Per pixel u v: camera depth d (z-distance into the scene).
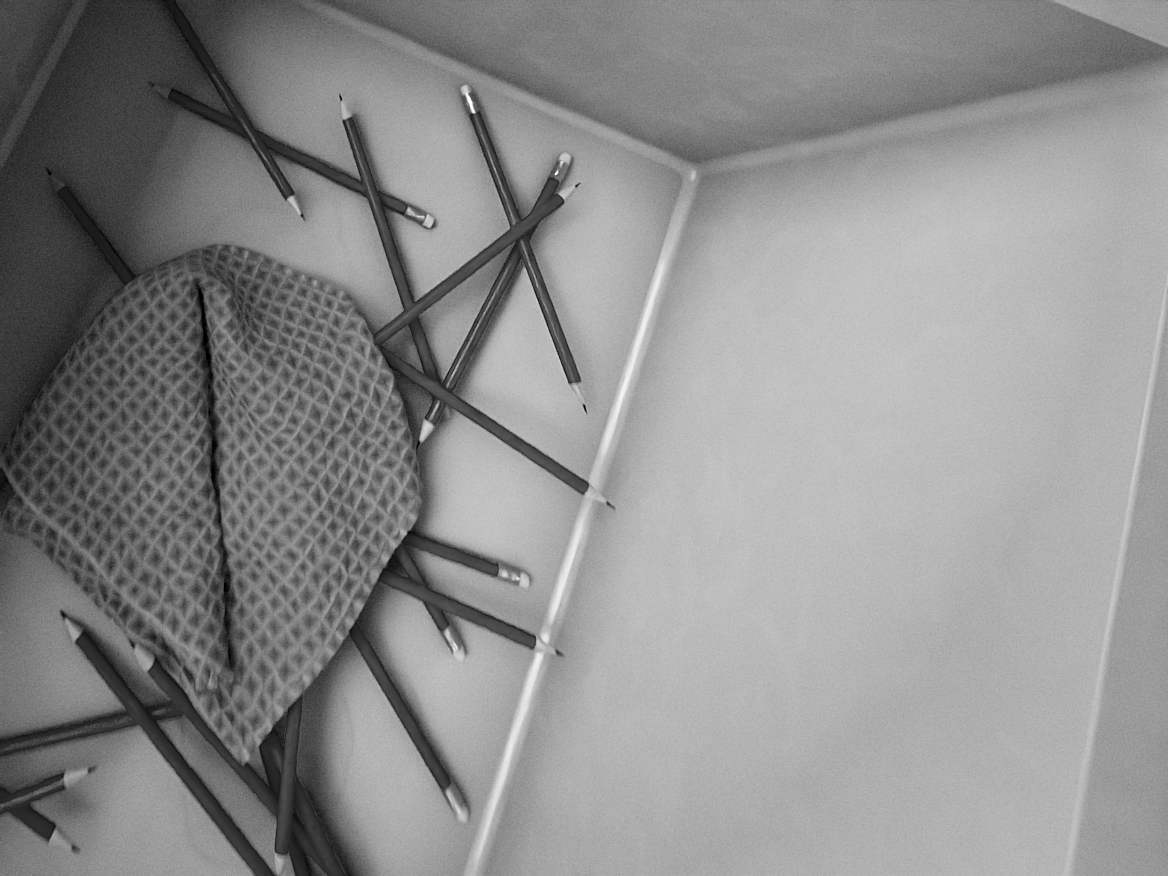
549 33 0.362
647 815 0.283
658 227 0.428
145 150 0.431
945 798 0.197
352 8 0.438
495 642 0.382
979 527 0.216
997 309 0.237
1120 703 0.177
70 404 0.376
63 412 0.376
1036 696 0.188
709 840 0.255
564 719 0.349
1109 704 0.177
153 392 0.375
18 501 0.370
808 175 0.345
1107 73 0.230
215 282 0.374
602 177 0.433
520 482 0.398
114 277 0.416
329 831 0.364
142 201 0.425
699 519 0.320
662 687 0.302
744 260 0.363
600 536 0.380
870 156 0.314
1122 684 0.177
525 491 0.397
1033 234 0.237
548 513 0.395
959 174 0.271
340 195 0.428
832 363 0.289
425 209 0.427
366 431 0.373
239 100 0.438
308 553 0.361
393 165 0.432
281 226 0.424
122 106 0.436
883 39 0.261
